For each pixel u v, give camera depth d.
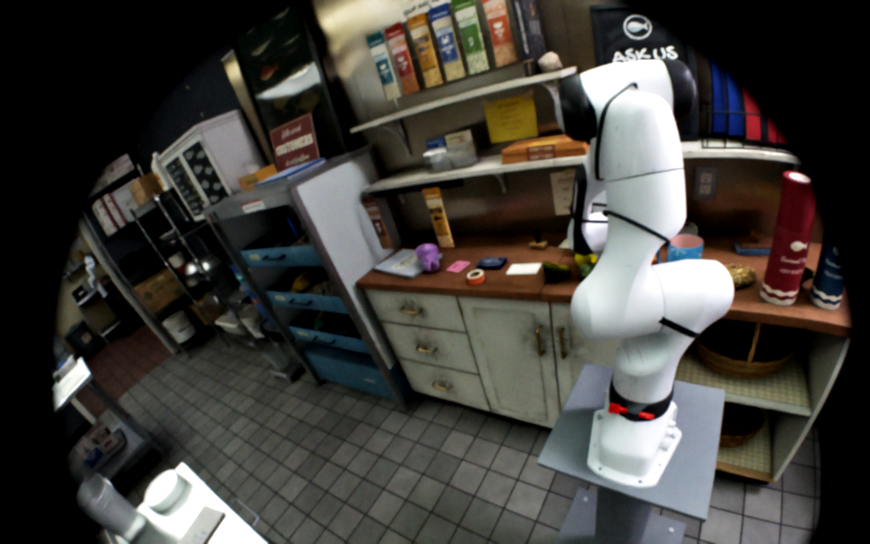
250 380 2.978
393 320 1.716
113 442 2.319
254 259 1.909
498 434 1.864
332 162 1.444
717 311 0.499
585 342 1.207
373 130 1.552
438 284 1.376
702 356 1.176
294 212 1.462
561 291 1.110
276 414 2.513
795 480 1.239
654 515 1.333
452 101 1.109
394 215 1.803
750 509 1.232
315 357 2.400
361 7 1.163
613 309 0.515
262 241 2.049
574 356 1.276
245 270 2.030
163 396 3.238
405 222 1.846
